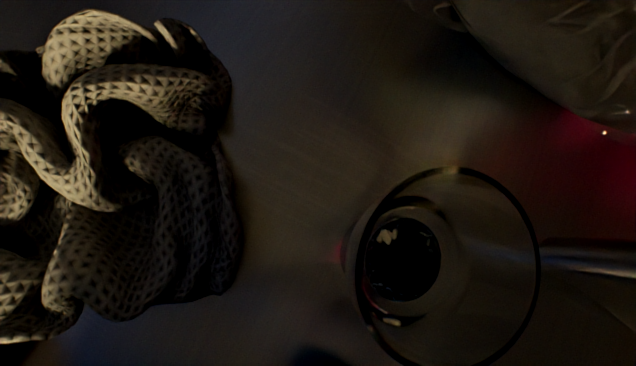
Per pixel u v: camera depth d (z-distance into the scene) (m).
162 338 0.147
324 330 0.156
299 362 0.153
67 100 0.109
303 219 0.162
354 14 0.180
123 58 0.137
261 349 0.152
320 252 0.161
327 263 0.161
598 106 0.117
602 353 0.173
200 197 0.127
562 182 0.184
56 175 0.112
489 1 0.114
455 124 0.179
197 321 0.150
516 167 0.181
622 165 0.191
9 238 0.135
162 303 0.141
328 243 0.162
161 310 0.148
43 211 0.137
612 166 0.190
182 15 0.168
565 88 0.119
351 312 0.159
